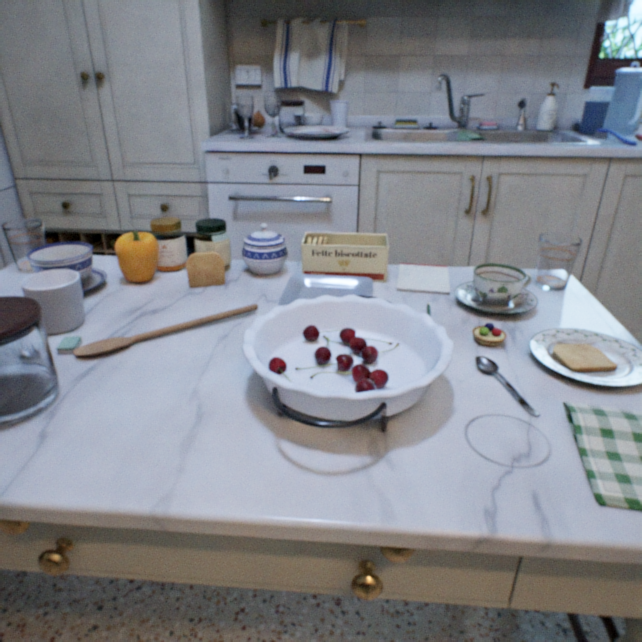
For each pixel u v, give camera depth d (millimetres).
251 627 1175
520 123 2253
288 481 532
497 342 779
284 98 2385
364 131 2244
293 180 1967
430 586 570
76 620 1188
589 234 1971
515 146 1840
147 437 594
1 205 2163
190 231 2254
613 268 2023
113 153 2131
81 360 748
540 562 543
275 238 1023
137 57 1963
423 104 2348
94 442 585
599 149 1816
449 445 583
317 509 498
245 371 722
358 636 1157
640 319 2108
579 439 582
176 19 1895
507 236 2001
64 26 1936
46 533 583
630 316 2106
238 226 2070
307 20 2182
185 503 504
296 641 1147
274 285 1005
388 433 602
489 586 562
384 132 2272
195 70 1966
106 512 499
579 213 1940
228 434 599
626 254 1994
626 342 771
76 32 1941
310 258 1008
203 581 601
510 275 929
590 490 522
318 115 2328
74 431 603
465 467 551
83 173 2178
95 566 602
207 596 1243
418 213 1989
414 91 2327
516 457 566
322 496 513
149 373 717
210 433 600
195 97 2008
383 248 988
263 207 2027
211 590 1257
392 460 561
